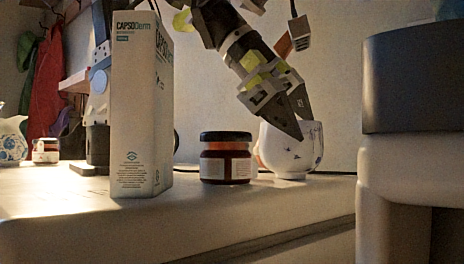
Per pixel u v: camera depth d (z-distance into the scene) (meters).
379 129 0.247
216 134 0.355
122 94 0.274
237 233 0.298
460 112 0.206
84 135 1.508
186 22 0.465
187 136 1.061
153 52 0.275
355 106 0.653
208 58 0.992
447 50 0.212
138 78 0.274
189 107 1.057
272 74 0.443
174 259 0.255
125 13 0.276
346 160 0.665
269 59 0.443
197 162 1.020
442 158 0.214
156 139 0.282
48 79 1.862
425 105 0.223
